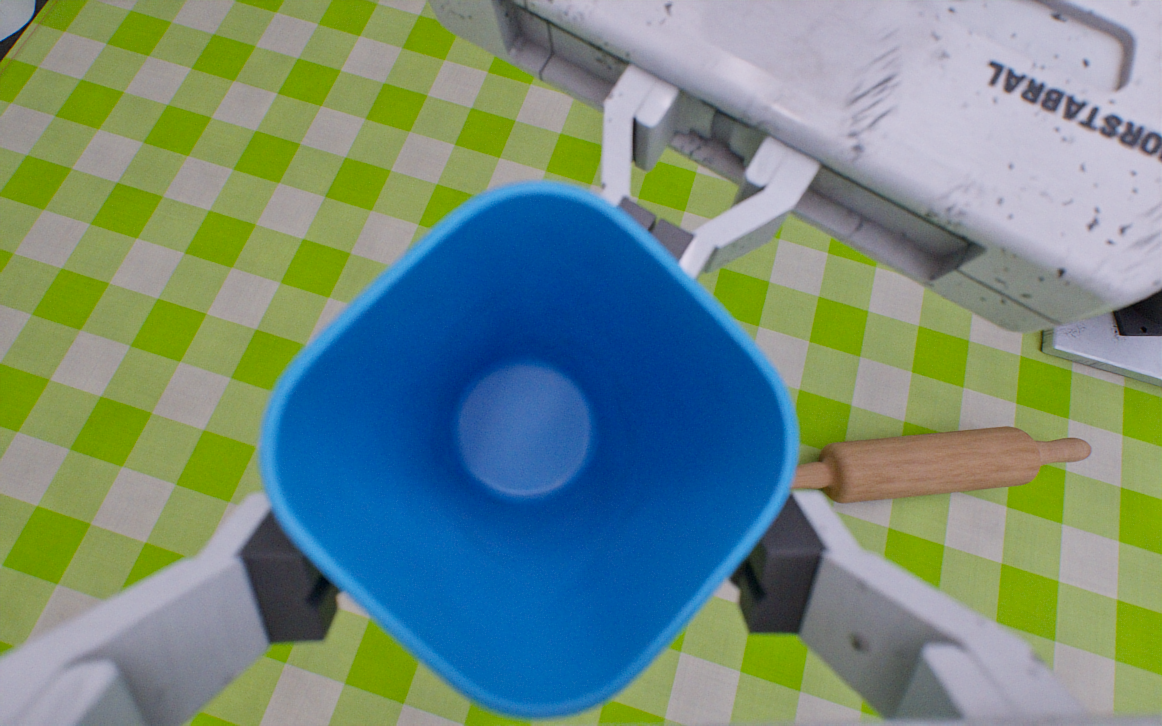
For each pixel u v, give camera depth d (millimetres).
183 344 405
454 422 167
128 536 367
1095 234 111
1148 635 372
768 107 121
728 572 77
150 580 71
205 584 71
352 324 73
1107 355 414
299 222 435
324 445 84
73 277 416
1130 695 361
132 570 361
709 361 91
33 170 440
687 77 125
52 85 463
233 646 77
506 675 78
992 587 377
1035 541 387
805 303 431
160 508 373
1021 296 126
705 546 84
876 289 437
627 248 82
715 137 150
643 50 125
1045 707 58
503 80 480
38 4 614
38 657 59
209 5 492
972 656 64
